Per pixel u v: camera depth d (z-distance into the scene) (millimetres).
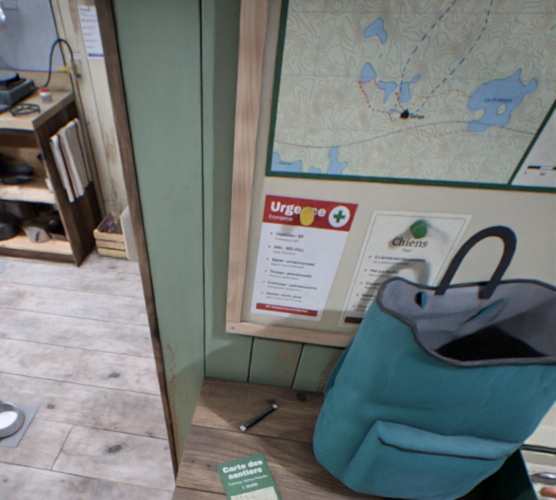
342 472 712
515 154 469
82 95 2402
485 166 485
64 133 2255
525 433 547
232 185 553
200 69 469
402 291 570
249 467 771
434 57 415
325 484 752
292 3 402
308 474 766
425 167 497
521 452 657
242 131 496
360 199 542
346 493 741
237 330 771
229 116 500
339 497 736
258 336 774
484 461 561
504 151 469
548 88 418
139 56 468
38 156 2577
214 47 449
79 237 2746
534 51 398
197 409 865
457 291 568
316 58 433
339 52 425
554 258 558
